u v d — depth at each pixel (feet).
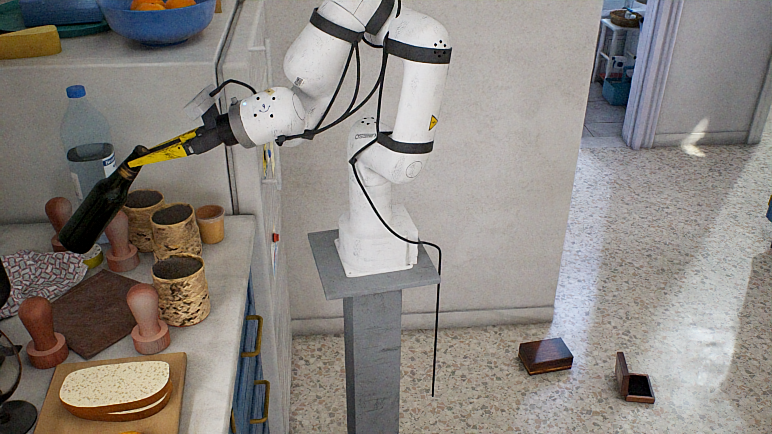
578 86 7.015
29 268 4.306
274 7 6.357
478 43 6.697
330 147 7.118
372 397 4.962
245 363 4.567
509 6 6.541
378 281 4.290
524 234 7.878
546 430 7.095
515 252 7.994
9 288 3.866
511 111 7.091
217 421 3.406
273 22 6.425
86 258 4.447
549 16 6.623
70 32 4.890
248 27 5.203
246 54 4.693
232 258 4.585
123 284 4.309
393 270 4.378
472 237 7.837
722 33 11.801
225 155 4.857
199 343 3.883
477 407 7.353
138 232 4.555
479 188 7.520
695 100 12.398
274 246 6.028
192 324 4.005
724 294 9.030
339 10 3.534
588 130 13.361
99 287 4.261
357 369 4.791
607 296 8.979
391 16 3.679
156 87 4.553
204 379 3.647
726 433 7.077
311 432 7.054
